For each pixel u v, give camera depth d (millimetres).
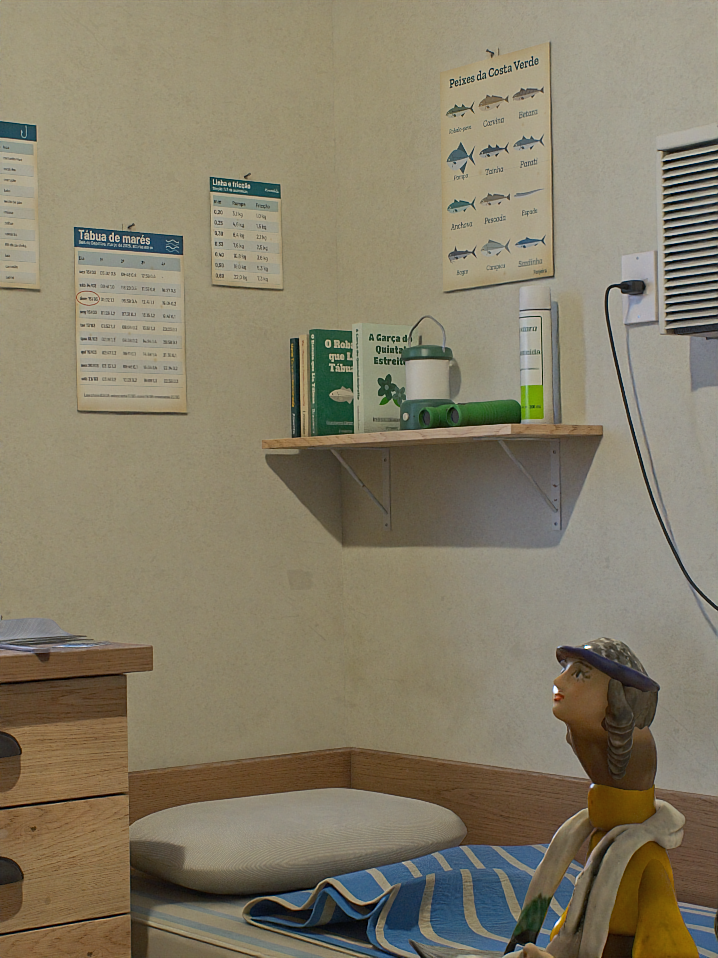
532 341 3477
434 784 3767
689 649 3296
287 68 3979
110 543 3695
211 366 3846
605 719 508
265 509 3918
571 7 3510
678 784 3317
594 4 3465
